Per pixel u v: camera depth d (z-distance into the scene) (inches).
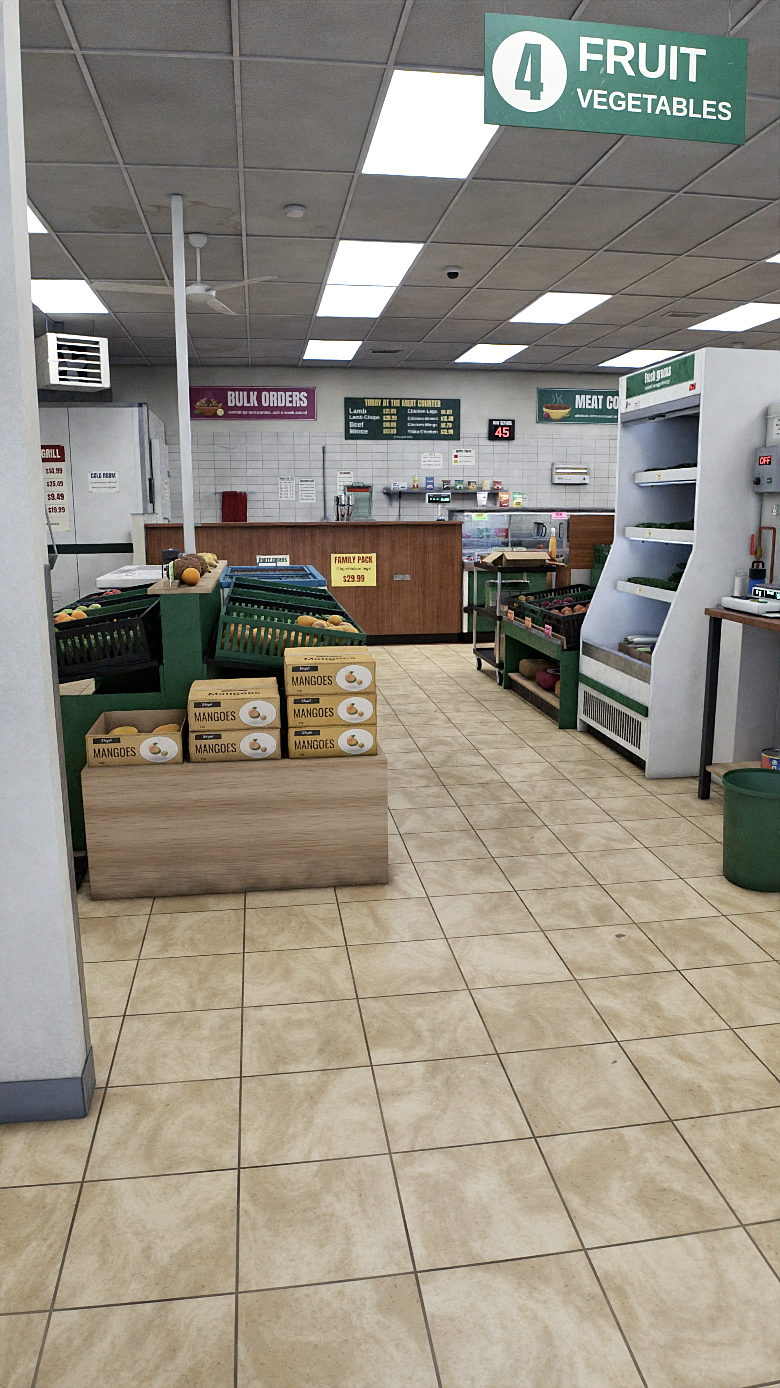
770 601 144.53
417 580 337.54
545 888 121.76
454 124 159.76
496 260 252.00
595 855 133.25
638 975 98.55
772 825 117.04
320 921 112.27
